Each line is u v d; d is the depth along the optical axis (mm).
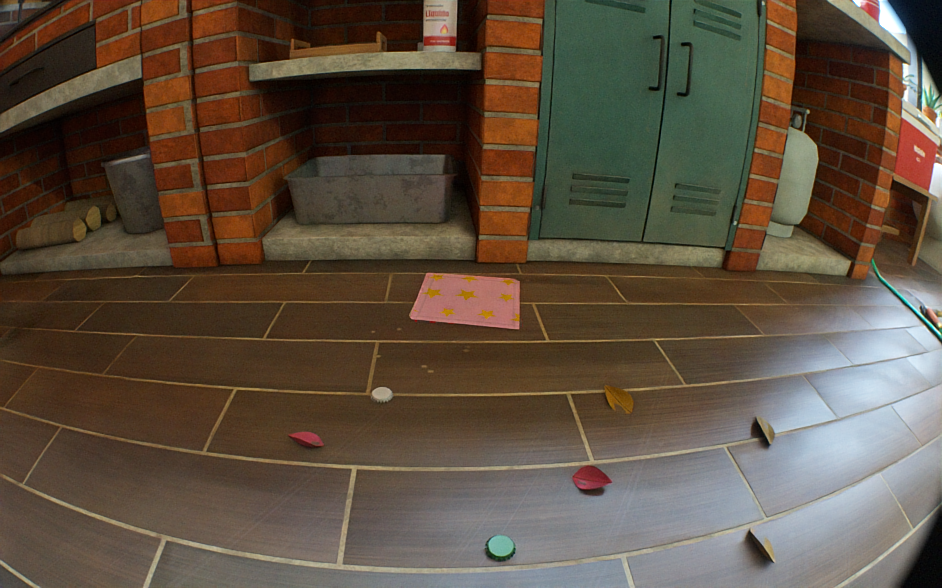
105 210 1187
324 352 679
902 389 521
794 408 531
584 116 824
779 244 1066
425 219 1052
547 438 521
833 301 866
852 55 791
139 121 1242
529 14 715
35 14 613
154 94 749
